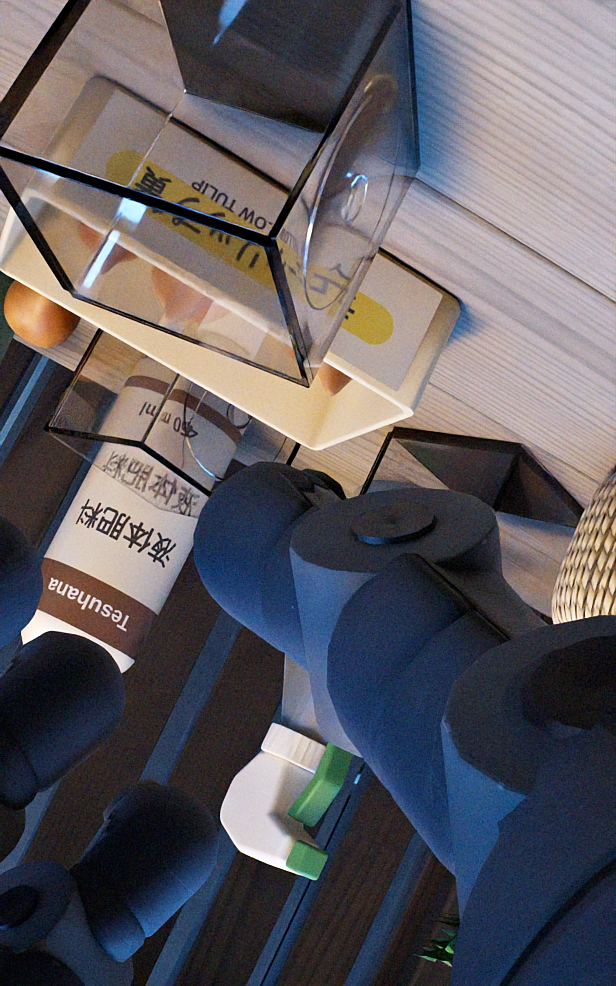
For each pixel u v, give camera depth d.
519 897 0.052
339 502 0.111
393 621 0.090
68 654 0.136
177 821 0.137
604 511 0.462
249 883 0.769
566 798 0.058
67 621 0.584
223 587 0.119
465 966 0.054
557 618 0.468
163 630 0.774
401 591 0.092
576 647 0.074
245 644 0.787
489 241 0.366
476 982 0.051
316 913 0.777
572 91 0.280
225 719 0.777
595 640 0.074
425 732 0.080
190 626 0.780
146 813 0.137
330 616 0.100
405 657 0.087
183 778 0.765
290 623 0.108
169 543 0.607
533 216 0.341
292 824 0.598
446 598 0.088
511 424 0.496
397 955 0.788
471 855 0.069
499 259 0.374
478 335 0.432
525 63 0.278
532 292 0.384
